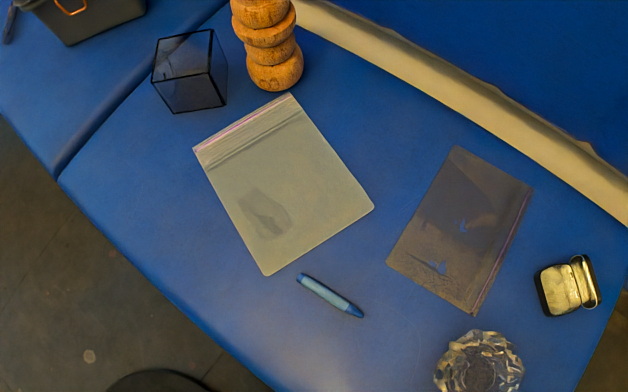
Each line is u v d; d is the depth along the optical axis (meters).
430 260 0.434
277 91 0.521
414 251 0.438
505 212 0.450
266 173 0.478
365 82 0.522
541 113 0.448
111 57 0.568
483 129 0.495
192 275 0.440
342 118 0.502
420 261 0.434
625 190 0.490
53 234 0.965
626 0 0.259
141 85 0.545
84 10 0.529
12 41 0.612
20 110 0.548
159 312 0.884
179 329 0.869
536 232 0.440
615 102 0.352
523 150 0.518
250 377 0.827
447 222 0.449
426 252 0.437
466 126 0.494
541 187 0.460
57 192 1.010
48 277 0.921
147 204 0.474
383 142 0.488
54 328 0.872
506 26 0.377
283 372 0.401
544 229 0.441
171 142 0.502
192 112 0.517
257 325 0.418
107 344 0.858
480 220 0.448
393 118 0.500
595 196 0.490
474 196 0.458
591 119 0.396
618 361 0.785
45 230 0.970
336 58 0.540
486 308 0.412
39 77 0.567
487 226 0.445
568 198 0.455
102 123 0.547
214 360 0.842
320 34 0.603
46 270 0.929
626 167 0.411
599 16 0.291
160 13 0.597
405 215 0.454
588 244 0.432
